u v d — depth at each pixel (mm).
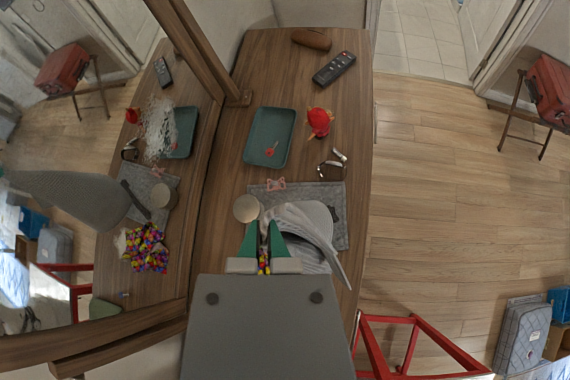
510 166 1352
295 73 779
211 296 105
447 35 1679
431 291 1290
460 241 1324
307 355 85
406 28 1752
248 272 130
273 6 1178
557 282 1047
